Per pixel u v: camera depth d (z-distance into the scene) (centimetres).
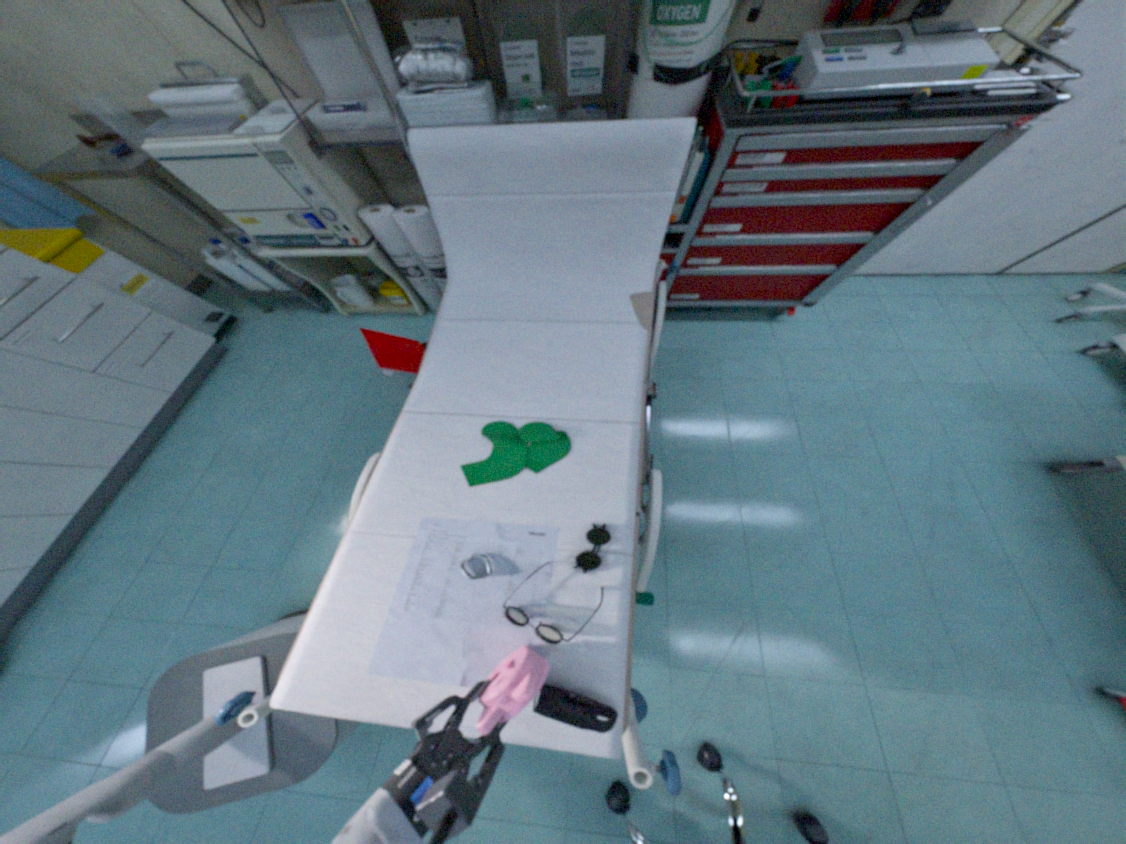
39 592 113.7
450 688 49.1
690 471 120.4
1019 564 100.0
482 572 56.5
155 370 134.6
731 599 100.2
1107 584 96.2
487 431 69.3
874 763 81.5
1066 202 120.7
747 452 122.5
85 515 122.7
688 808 79.8
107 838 83.5
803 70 71.5
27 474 105.5
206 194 102.1
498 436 66.0
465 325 81.7
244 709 51.6
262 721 69.7
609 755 44.7
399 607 54.7
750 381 137.5
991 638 91.9
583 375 75.0
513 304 82.4
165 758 56.8
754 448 123.1
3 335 98.9
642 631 97.7
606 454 65.6
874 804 78.2
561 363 76.5
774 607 98.6
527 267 82.1
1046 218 127.5
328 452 133.5
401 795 30.6
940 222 131.5
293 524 120.0
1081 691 85.5
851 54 67.6
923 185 86.5
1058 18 76.3
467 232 77.1
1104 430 118.3
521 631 52.0
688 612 99.3
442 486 64.4
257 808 84.4
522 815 81.0
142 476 133.5
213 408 148.1
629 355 75.7
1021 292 151.7
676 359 145.4
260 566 113.5
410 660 51.0
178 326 140.7
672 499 115.9
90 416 117.9
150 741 70.0
